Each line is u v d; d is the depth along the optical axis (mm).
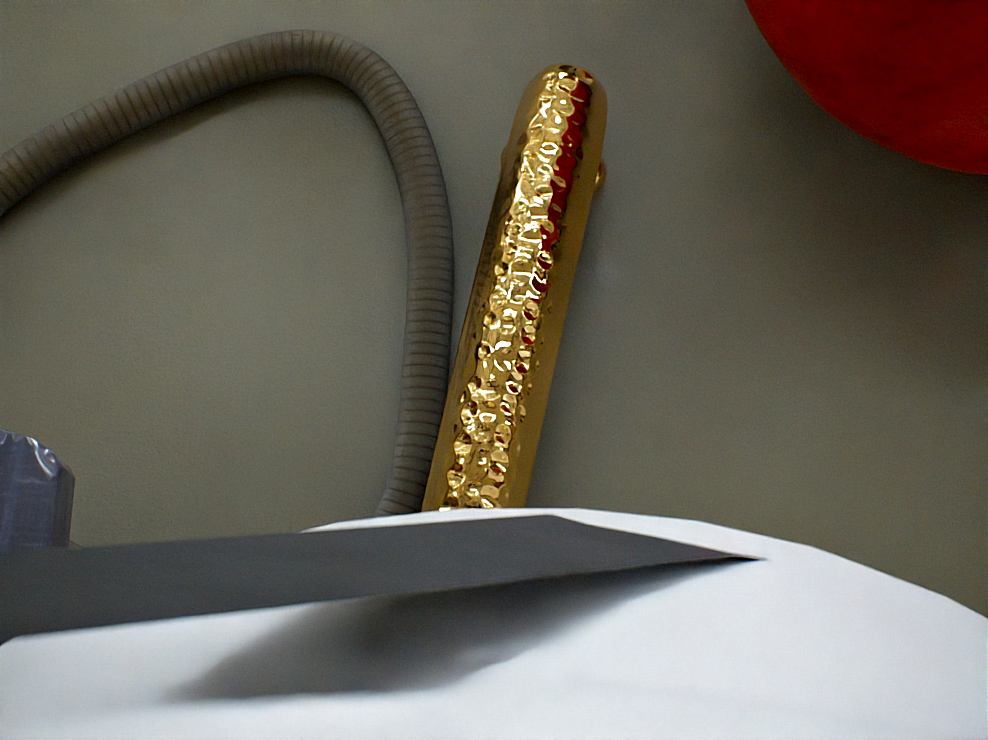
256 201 205
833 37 172
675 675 61
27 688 69
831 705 61
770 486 195
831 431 197
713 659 63
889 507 195
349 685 61
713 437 197
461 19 212
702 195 205
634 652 63
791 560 76
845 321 201
